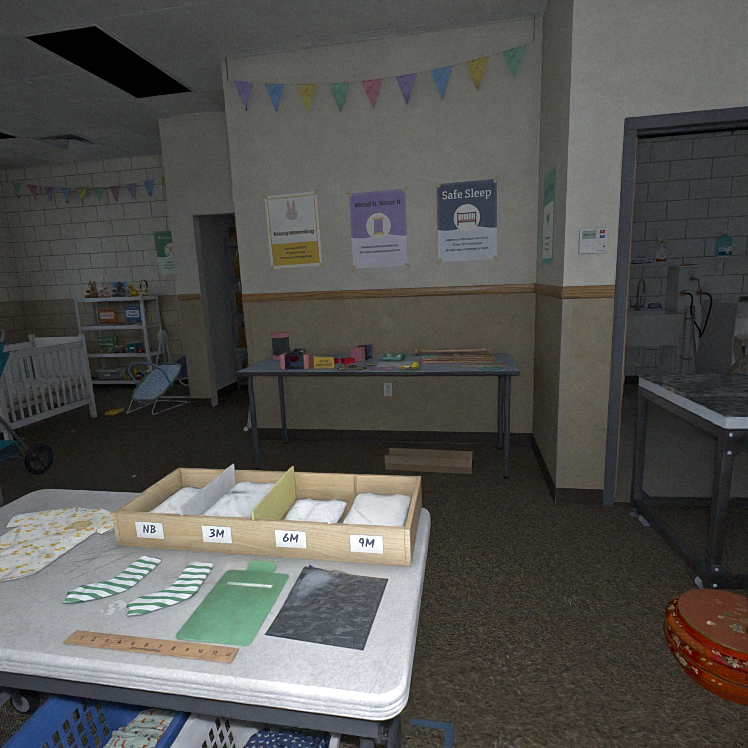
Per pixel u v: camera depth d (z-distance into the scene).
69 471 3.635
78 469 3.668
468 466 3.263
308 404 4.059
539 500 2.870
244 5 2.935
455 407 3.834
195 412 5.180
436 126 3.452
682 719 1.447
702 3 2.225
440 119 3.438
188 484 1.382
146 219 6.352
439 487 3.102
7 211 6.702
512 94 3.324
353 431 4.030
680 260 5.312
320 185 3.682
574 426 2.712
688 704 1.496
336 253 3.763
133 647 0.812
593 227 2.493
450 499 2.929
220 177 4.845
